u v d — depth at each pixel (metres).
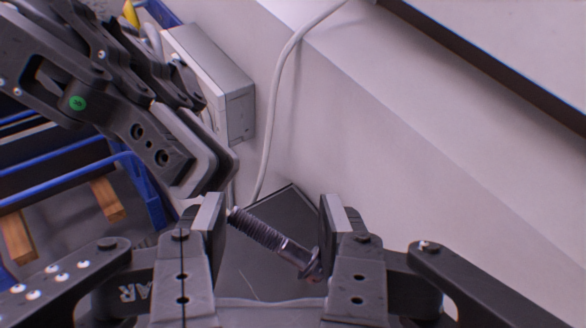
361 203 0.390
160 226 1.329
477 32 0.251
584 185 0.270
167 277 0.091
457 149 0.283
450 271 0.107
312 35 0.361
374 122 0.325
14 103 1.102
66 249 1.273
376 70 0.335
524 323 0.088
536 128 0.304
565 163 0.282
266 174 0.553
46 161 1.070
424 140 0.289
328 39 0.359
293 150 0.459
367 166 0.357
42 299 0.089
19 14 0.151
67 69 0.148
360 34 0.369
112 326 0.111
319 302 0.096
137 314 0.115
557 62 0.220
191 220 0.144
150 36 0.557
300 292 0.394
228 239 0.426
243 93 0.468
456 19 0.259
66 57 0.147
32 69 0.154
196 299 0.083
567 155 0.288
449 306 0.344
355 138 0.355
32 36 0.144
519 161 0.280
